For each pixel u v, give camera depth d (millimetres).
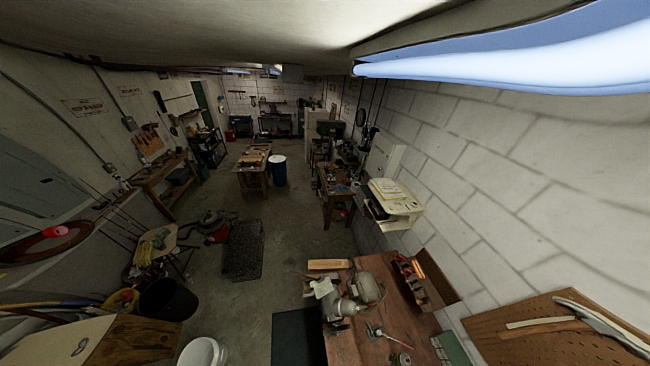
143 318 1050
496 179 656
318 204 3135
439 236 987
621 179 353
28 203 1008
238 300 1657
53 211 1109
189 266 1875
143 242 1422
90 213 1312
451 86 833
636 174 339
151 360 1076
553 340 449
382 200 1129
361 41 453
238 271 1618
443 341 808
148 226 1830
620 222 356
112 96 1626
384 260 1337
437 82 921
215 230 1943
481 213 729
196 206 2737
